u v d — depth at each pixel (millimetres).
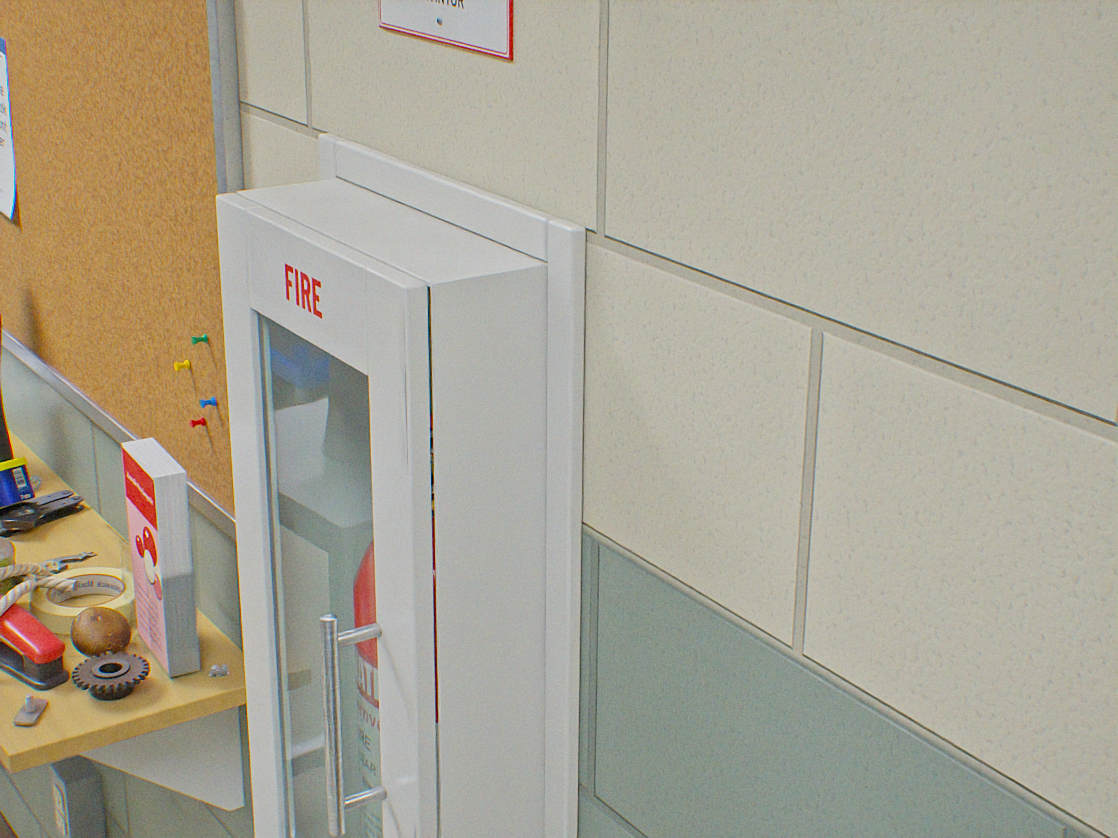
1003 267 822
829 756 1002
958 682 901
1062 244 790
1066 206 784
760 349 984
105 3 1707
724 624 1063
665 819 1161
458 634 1180
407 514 1136
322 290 1178
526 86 1133
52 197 1962
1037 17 777
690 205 1012
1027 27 783
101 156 1801
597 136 1077
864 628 955
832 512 959
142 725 1643
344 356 1170
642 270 1064
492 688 1212
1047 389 813
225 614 1787
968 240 837
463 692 1198
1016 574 852
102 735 1621
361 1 1297
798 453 973
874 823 979
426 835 1220
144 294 1772
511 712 1229
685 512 1075
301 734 1494
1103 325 779
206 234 1604
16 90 1997
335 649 1184
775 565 1010
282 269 1226
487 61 1166
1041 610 843
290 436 1400
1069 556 822
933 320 866
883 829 974
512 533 1181
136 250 1767
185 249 1654
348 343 1160
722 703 1081
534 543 1195
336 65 1350
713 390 1028
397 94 1278
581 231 1101
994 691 880
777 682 1030
